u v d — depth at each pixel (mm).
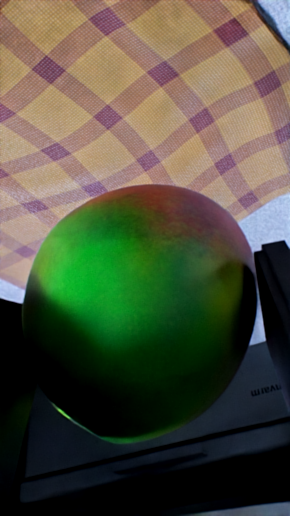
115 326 95
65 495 1293
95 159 297
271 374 1177
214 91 266
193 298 96
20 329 2278
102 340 96
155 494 1400
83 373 98
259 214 358
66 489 1287
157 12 227
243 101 271
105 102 265
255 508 51
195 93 264
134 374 93
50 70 246
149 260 98
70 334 101
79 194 322
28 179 306
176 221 105
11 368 119
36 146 286
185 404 100
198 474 1229
